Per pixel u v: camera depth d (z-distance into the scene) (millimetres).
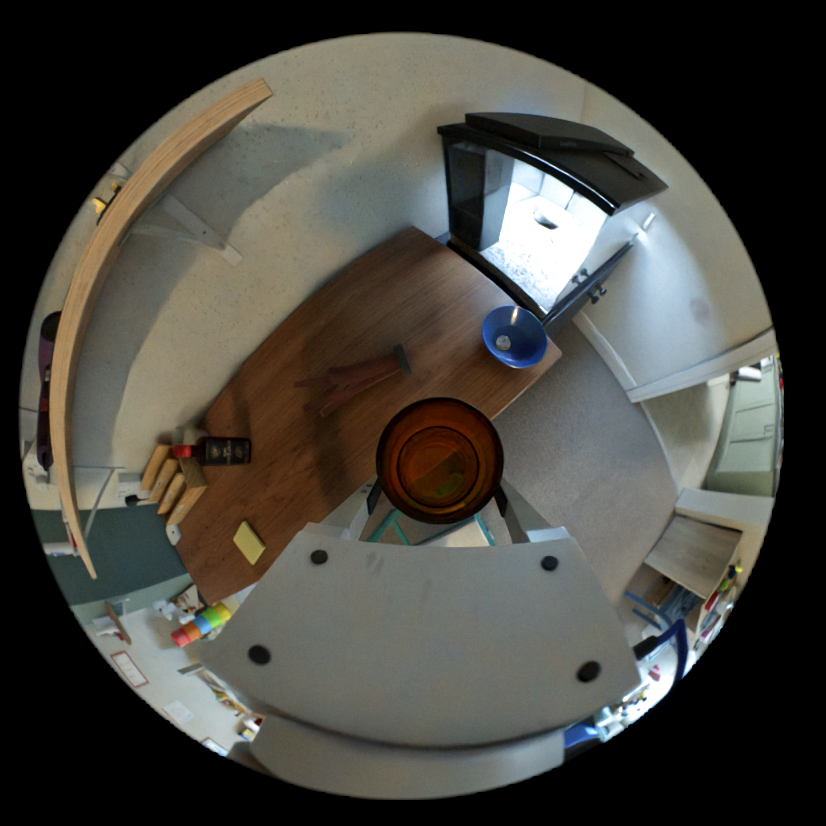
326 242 360
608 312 781
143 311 188
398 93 104
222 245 224
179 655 535
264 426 424
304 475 395
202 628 424
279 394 425
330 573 62
